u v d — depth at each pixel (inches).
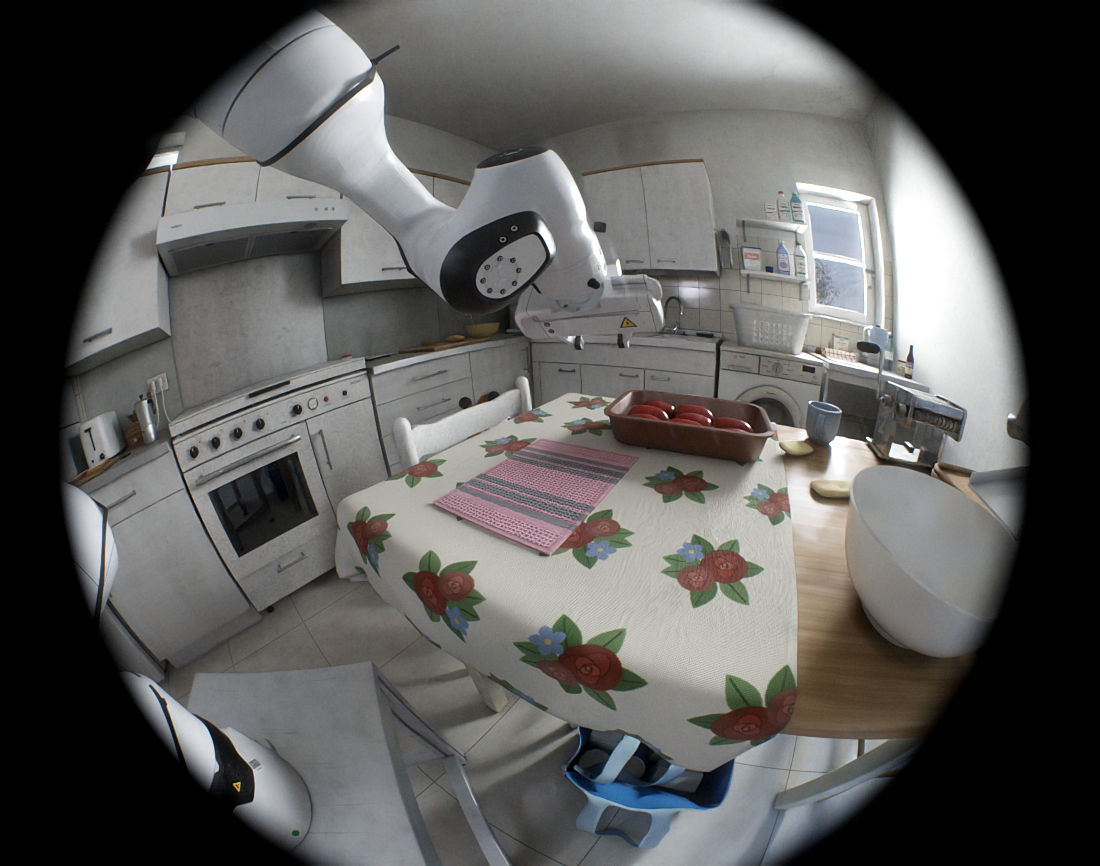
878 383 15.27
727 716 5.24
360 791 5.71
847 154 29.40
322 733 7.95
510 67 36.52
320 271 51.14
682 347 60.43
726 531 12.71
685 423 19.57
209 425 25.46
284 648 29.47
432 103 46.46
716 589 9.72
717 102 41.17
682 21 16.47
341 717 9.23
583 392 78.20
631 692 6.80
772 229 53.96
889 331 42.95
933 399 10.85
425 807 14.12
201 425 26.26
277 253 40.61
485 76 39.02
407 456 22.03
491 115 57.67
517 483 18.26
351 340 62.64
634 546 12.74
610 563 11.93
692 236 57.52
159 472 18.51
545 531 14.01
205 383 34.67
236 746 3.60
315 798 4.44
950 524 5.09
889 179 22.77
